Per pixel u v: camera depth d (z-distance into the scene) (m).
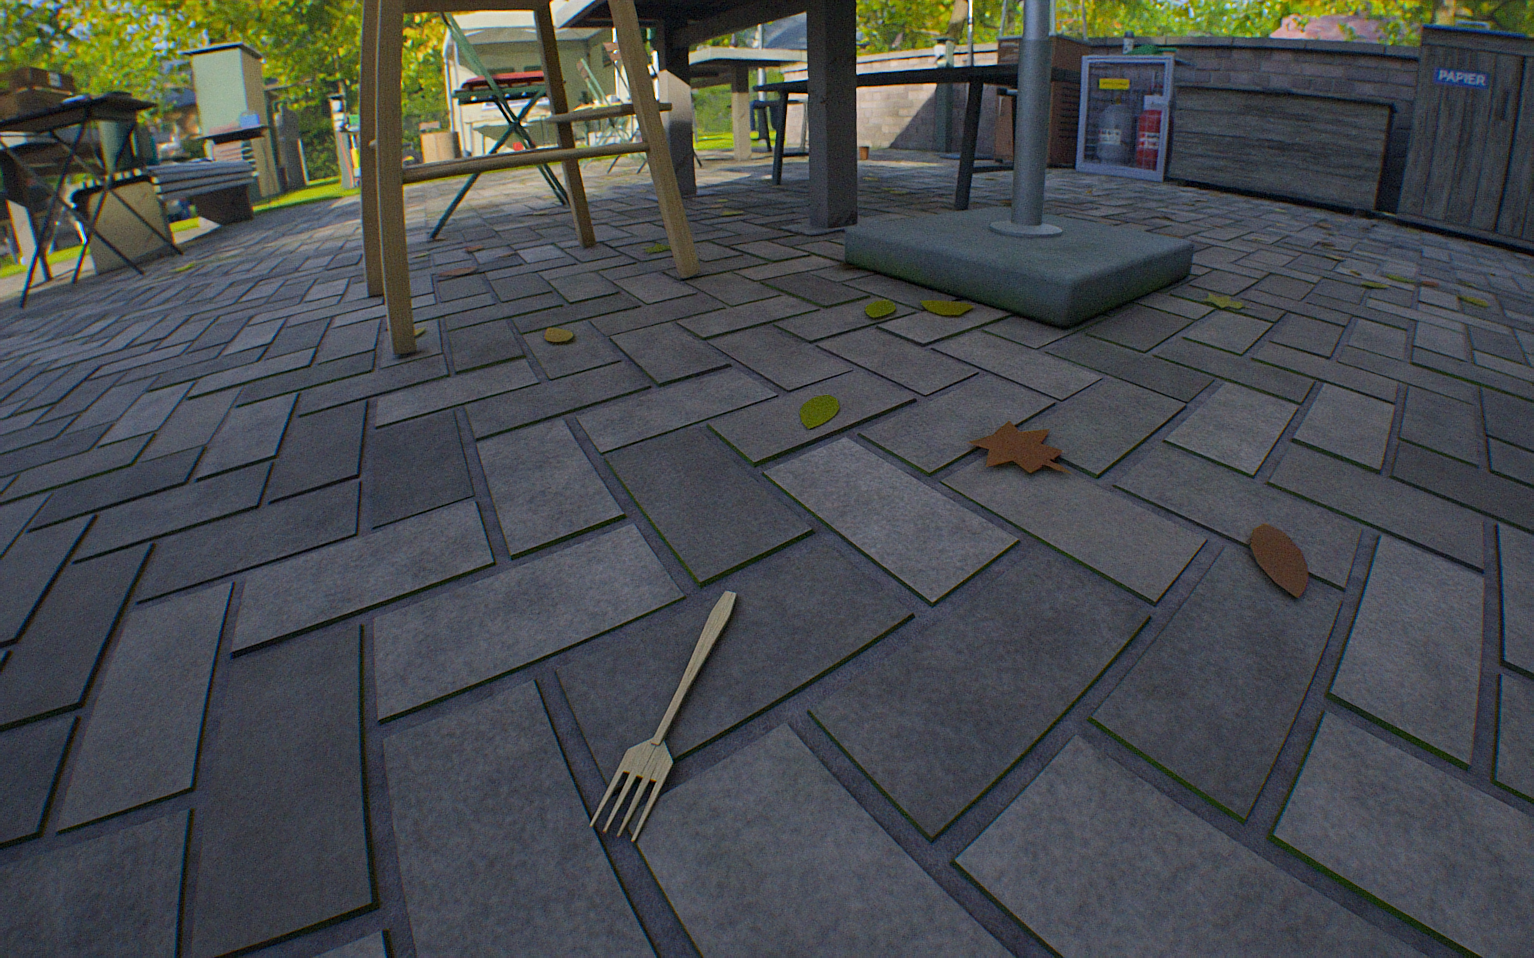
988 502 0.446
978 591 0.360
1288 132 2.454
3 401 0.530
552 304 0.936
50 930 0.081
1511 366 0.654
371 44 0.865
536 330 0.825
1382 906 0.147
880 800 0.233
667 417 0.578
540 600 0.341
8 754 0.133
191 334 0.839
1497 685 0.226
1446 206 1.956
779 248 1.299
